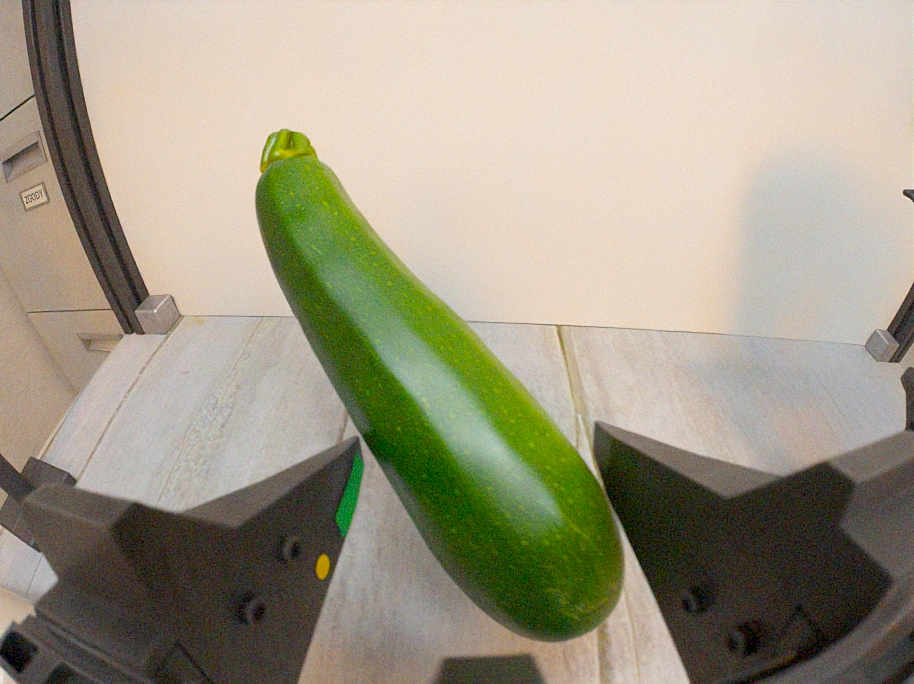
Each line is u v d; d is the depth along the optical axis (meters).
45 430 0.502
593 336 0.293
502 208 0.242
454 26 0.168
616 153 0.211
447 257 0.268
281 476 0.077
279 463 0.204
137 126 0.193
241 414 0.229
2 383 0.398
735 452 0.207
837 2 0.105
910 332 0.239
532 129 0.206
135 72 0.166
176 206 0.239
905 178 0.169
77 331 0.469
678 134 0.197
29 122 0.236
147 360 0.265
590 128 0.203
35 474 0.157
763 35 0.141
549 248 0.259
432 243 0.261
